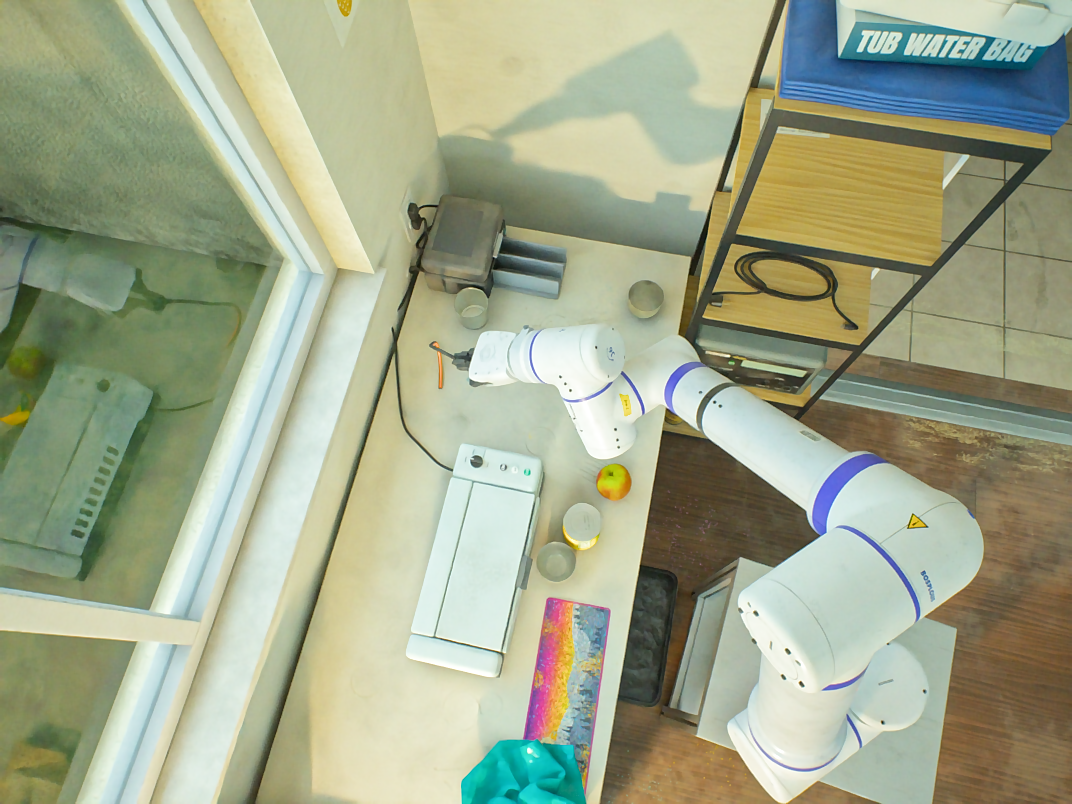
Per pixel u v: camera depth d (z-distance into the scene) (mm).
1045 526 2245
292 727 1410
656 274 1730
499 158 1793
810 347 1737
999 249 2583
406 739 1398
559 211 1945
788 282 1612
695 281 2048
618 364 1235
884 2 909
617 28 1366
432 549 1388
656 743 2066
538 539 1522
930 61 972
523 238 1773
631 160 1697
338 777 1378
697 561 2236
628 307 1702
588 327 1217
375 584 1499
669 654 2146
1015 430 2348
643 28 1354
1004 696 2084
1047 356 2437
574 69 1480
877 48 962
